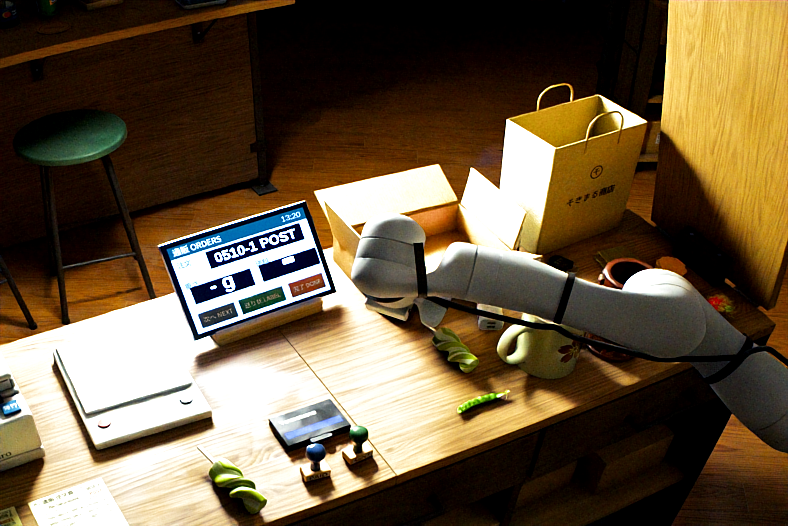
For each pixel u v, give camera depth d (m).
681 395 1.442
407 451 1.297
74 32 2.317
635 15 2.823
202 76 2.846
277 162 3.397
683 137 1.406
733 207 1.377
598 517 1.729
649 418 1.453
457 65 3.894
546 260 1.570
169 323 1.536
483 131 3.462
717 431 1.628
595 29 4.142
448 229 1.643
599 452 1.705
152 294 2.832
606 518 1.858
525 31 4.141
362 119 3.586
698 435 1.687
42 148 2.451
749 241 1.381
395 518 1.356
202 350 1.483
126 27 2.307
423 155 3.360
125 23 2.329
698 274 1.508
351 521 1.314
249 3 2.365
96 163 2.951
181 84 2.842
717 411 1.609
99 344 1.476
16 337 2.824
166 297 1.584
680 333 0.943
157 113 2.892
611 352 1.364
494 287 1.002
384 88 3.768
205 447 1.339
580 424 1.368
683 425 1.723
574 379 1.363
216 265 1.459
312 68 3.951
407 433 1.321
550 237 1.553
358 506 1.290
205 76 2.849
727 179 1.355
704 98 1.301
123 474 1.317
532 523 1.733
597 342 1.002
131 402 1.389
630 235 1.604
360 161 3.359
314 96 3.755
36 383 1.465
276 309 1.501
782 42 1.074
